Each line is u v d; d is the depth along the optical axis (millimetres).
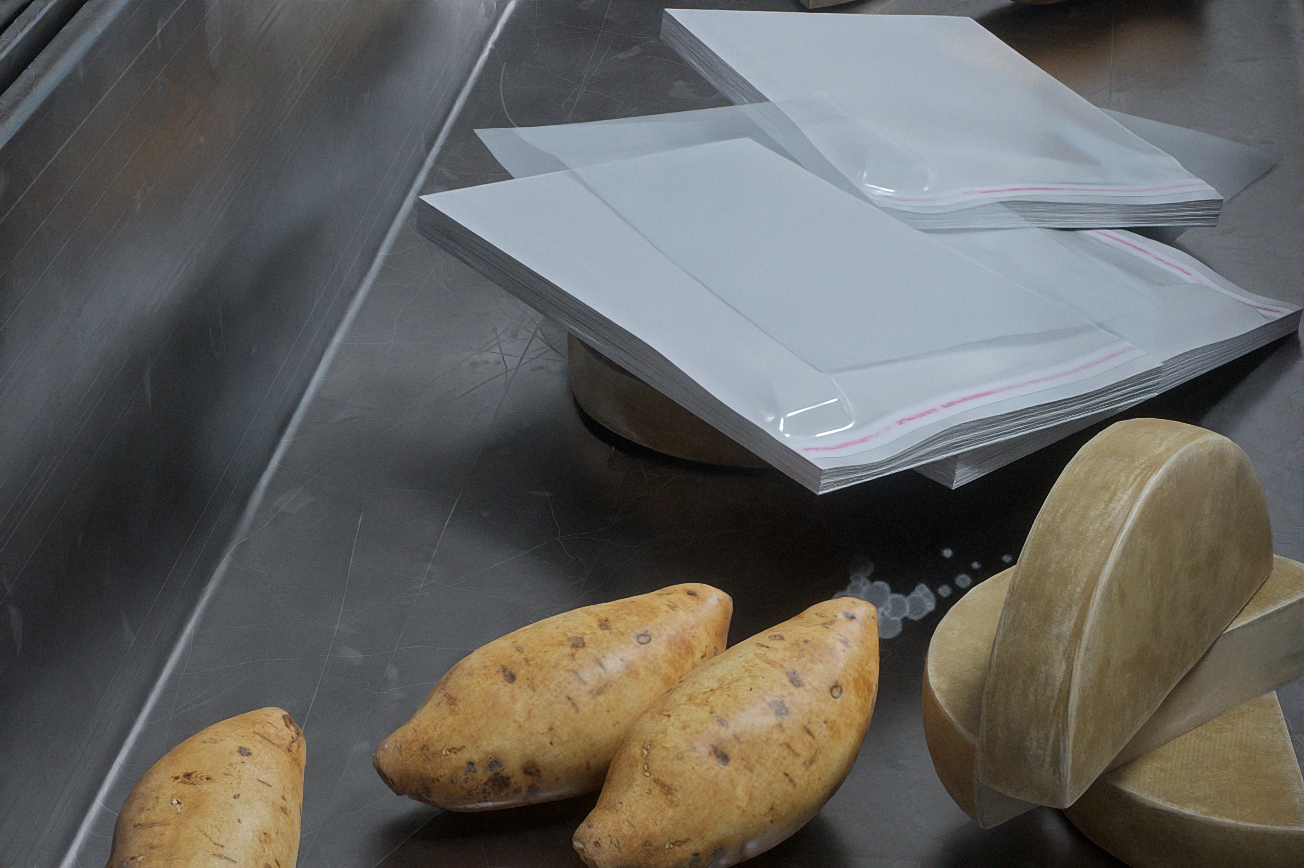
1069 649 665
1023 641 671
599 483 933
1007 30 1309
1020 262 1014
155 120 804
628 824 719
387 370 1010
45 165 714
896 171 1046
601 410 956
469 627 855
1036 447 901
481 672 756
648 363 879
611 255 940
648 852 718
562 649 758
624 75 1267
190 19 834
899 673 827
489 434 965
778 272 944
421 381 1001
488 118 1224
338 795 778
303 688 827
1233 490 728
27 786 723
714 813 720
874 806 768
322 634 853
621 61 1283
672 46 1192
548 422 972
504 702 749
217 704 820
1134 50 1282
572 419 973
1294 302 1044
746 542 896
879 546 892
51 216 720
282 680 831
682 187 1007
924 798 771
